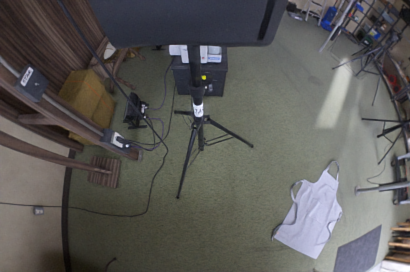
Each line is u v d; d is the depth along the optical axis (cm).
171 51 113.2
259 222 119.6
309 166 134.8
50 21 65.0
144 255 109.3
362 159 133.8
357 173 128.4
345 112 156.5
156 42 20.9
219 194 129.2
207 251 111.9
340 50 207.3
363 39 204.9
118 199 126.8
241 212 123.4
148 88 166.5
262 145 143.1
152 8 14.6
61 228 102.5
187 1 13.8
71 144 123.6
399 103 157.5
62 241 97.6
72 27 95.1
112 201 125.9
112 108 152.9
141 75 173.8
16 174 60.2
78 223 115.3
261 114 154.0
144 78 171.9
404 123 82.9
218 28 17.5
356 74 171.2
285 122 151.0
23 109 64.9
